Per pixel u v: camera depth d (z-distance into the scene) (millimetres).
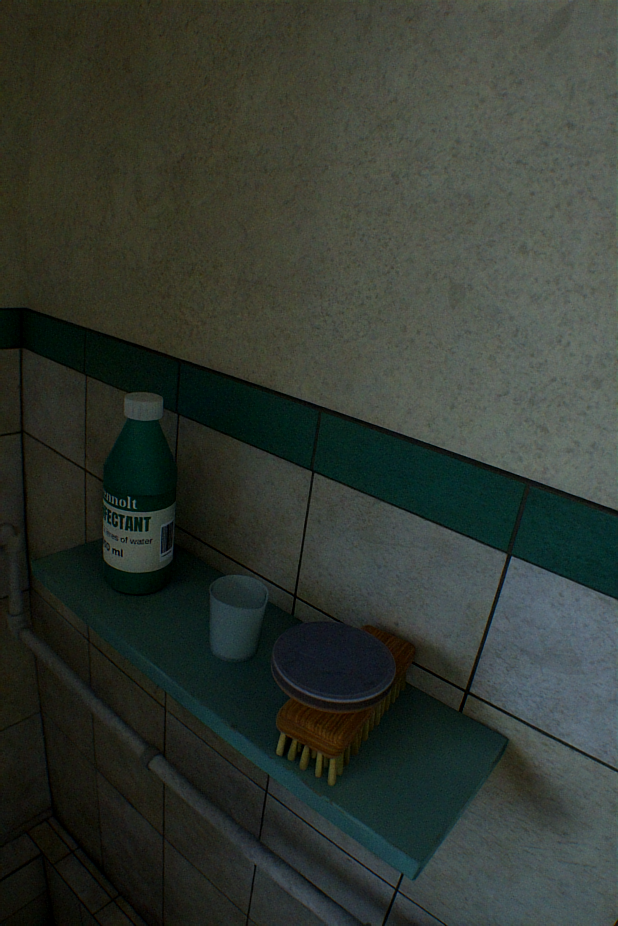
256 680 510
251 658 537
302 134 508
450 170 433
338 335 526
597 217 375
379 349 503
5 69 729
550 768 461
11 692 1058
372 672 450
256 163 547
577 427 412
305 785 411
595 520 405
